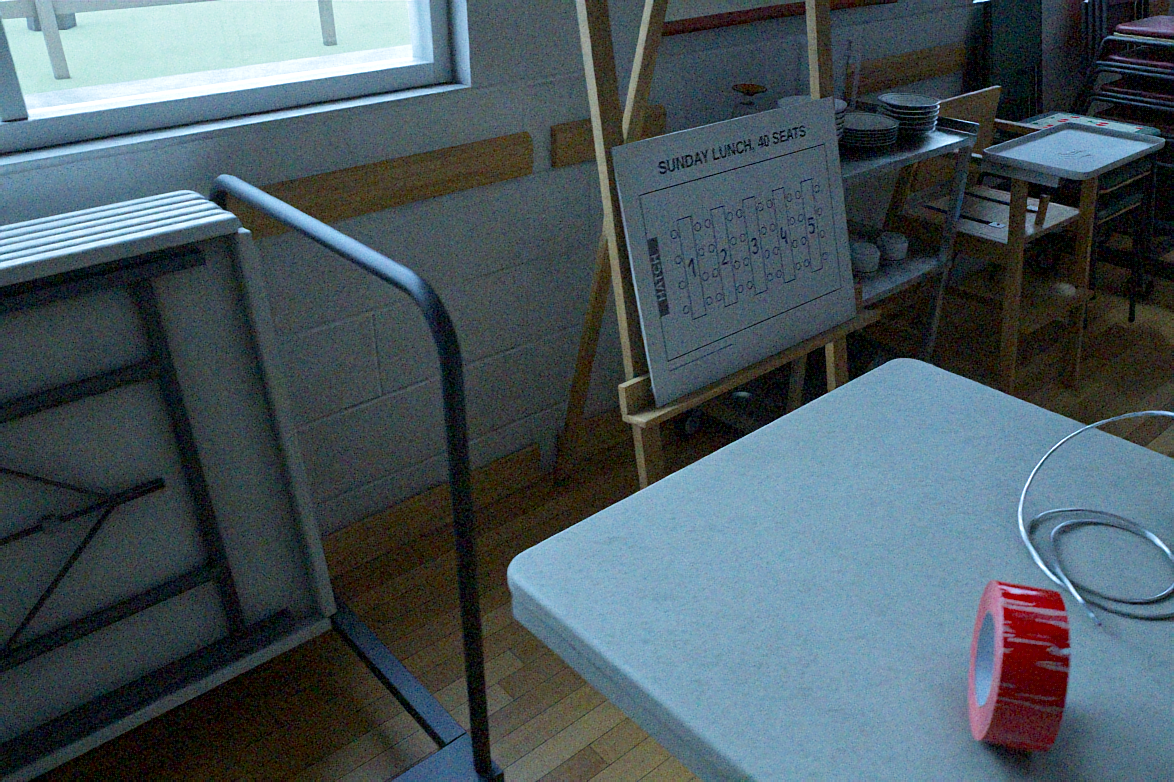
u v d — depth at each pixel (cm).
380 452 209.3
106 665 149.5
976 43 307.1
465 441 117.4
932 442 121.3
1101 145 252.3
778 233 173.8
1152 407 276.2
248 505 158.1
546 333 229.1
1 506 133.9
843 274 186.9
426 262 198.6
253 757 169.6
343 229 183.2
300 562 167.3
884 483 113.4
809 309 181.6
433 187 190.8
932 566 100.0
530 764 168.0
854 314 190.5
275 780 165.4
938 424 125.2
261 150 167.0
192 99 162.1
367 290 191.8
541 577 98.8
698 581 98.1
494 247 208.9
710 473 115.4
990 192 285.1
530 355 228.3
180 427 144.8
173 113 160.9
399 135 183.6
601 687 92.5
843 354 196.9
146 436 144.4
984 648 83.0
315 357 189.6
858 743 80.0
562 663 189.1
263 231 171.1
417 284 111.9
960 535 104.6
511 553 219.4
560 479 241.3
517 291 218.1
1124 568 99.5
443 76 191.9
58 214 149.6
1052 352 307.3
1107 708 83.1
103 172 151.6
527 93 199.5
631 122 180.6
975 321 328.3
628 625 92.5
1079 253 273.0
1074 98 368.1
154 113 159.0
